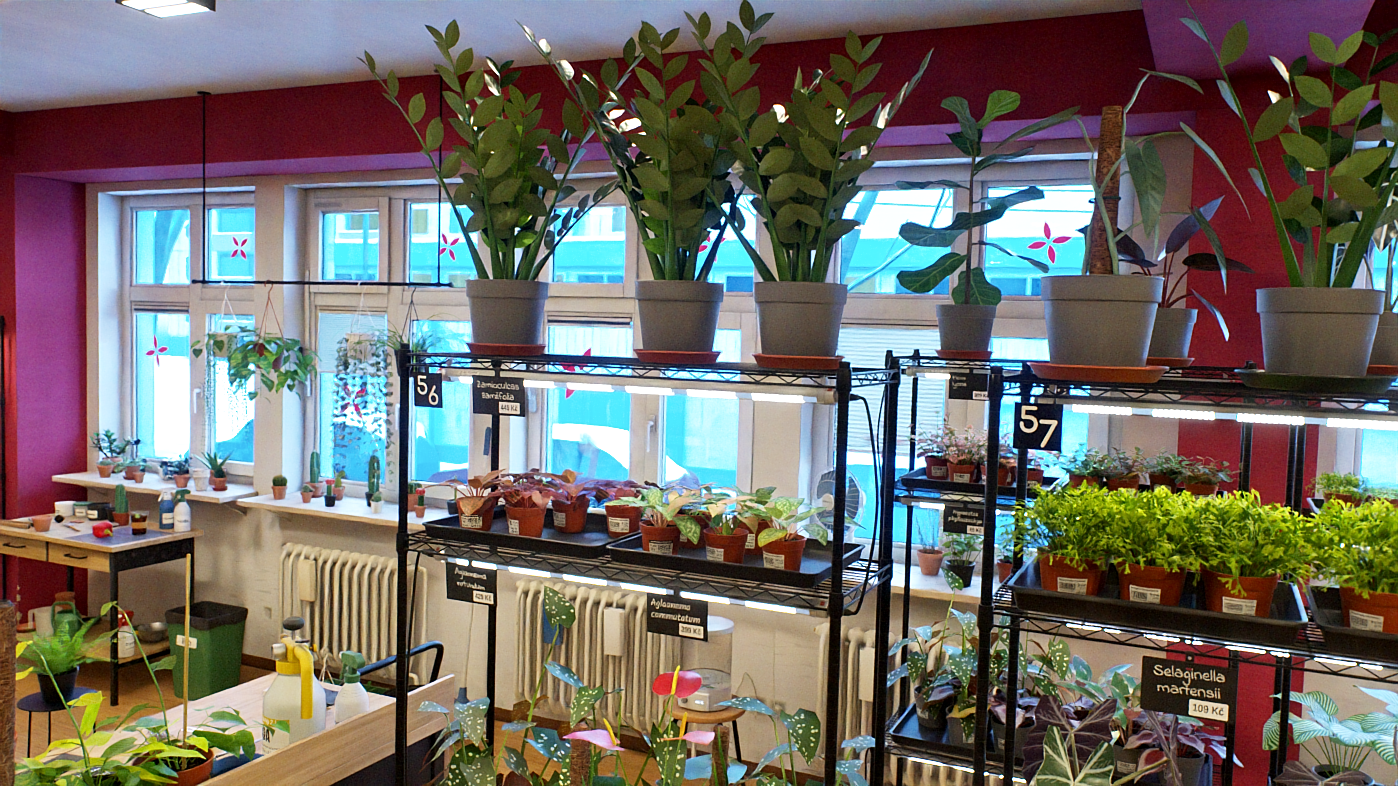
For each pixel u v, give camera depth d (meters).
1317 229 3.178
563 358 2.091
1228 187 3.273
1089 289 1.706
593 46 3.995
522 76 4.337
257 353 4.734
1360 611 1.563
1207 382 1.830
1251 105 3.237
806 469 4.405
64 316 6.006
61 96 5.241
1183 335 2.825
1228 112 3.264
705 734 1.957
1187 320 2.815
